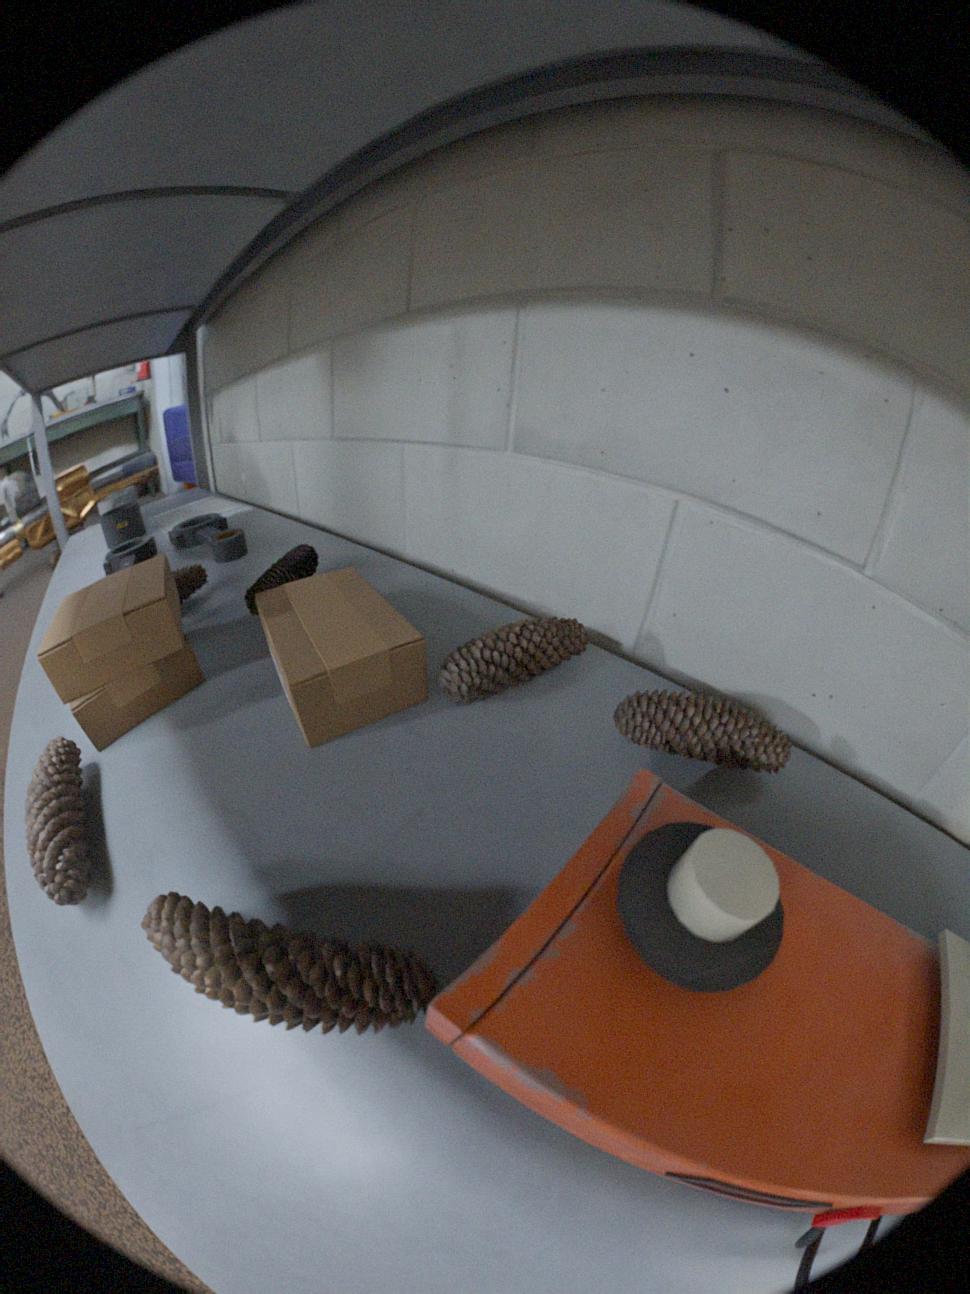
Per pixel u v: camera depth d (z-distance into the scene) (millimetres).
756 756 235
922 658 214
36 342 206
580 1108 54
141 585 234
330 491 689
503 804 232
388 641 258
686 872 97
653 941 89
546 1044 71
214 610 395
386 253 345
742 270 168
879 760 274
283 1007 98
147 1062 69
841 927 96
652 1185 52
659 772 256
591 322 281
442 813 223
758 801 233
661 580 382
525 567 488
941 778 218
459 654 281
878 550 218
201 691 285
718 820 150
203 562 515
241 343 672
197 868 167
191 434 987
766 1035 65
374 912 170
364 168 209
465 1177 64
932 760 224
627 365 288
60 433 1262
